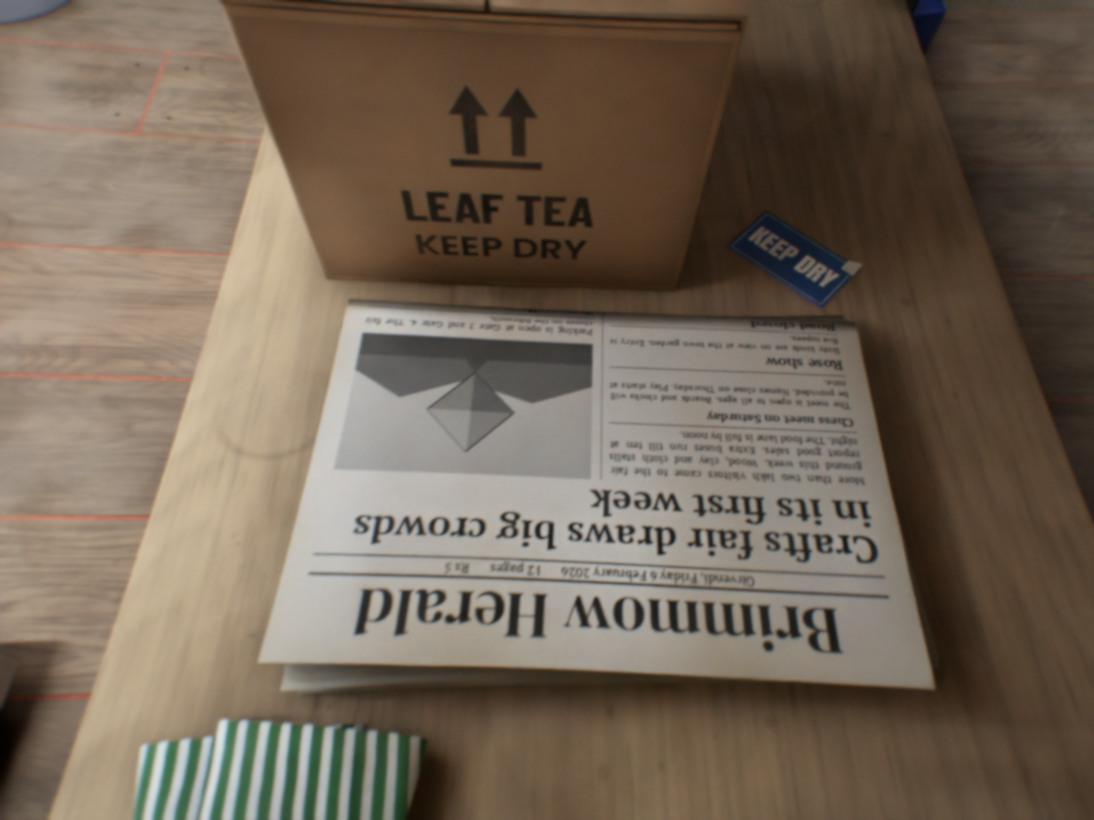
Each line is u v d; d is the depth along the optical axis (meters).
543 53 0.459
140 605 0.497
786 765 0.465
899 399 0.601
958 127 1.033
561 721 0.471
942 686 0.492
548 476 0.520
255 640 0.488
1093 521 0.751
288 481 0.544
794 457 0.536
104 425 0.758
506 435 0.535
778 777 0.461
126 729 0.461
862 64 0.808
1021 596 0.525
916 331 0.635
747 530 0.507
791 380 0.569
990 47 1.119
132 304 0.832
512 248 0.602
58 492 0.722
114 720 0.464
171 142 0.957
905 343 0.629
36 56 1.020
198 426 0.563
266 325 0.611
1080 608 0.523
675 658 0.461
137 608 0.496
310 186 0.549
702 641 0.468
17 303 0.826
